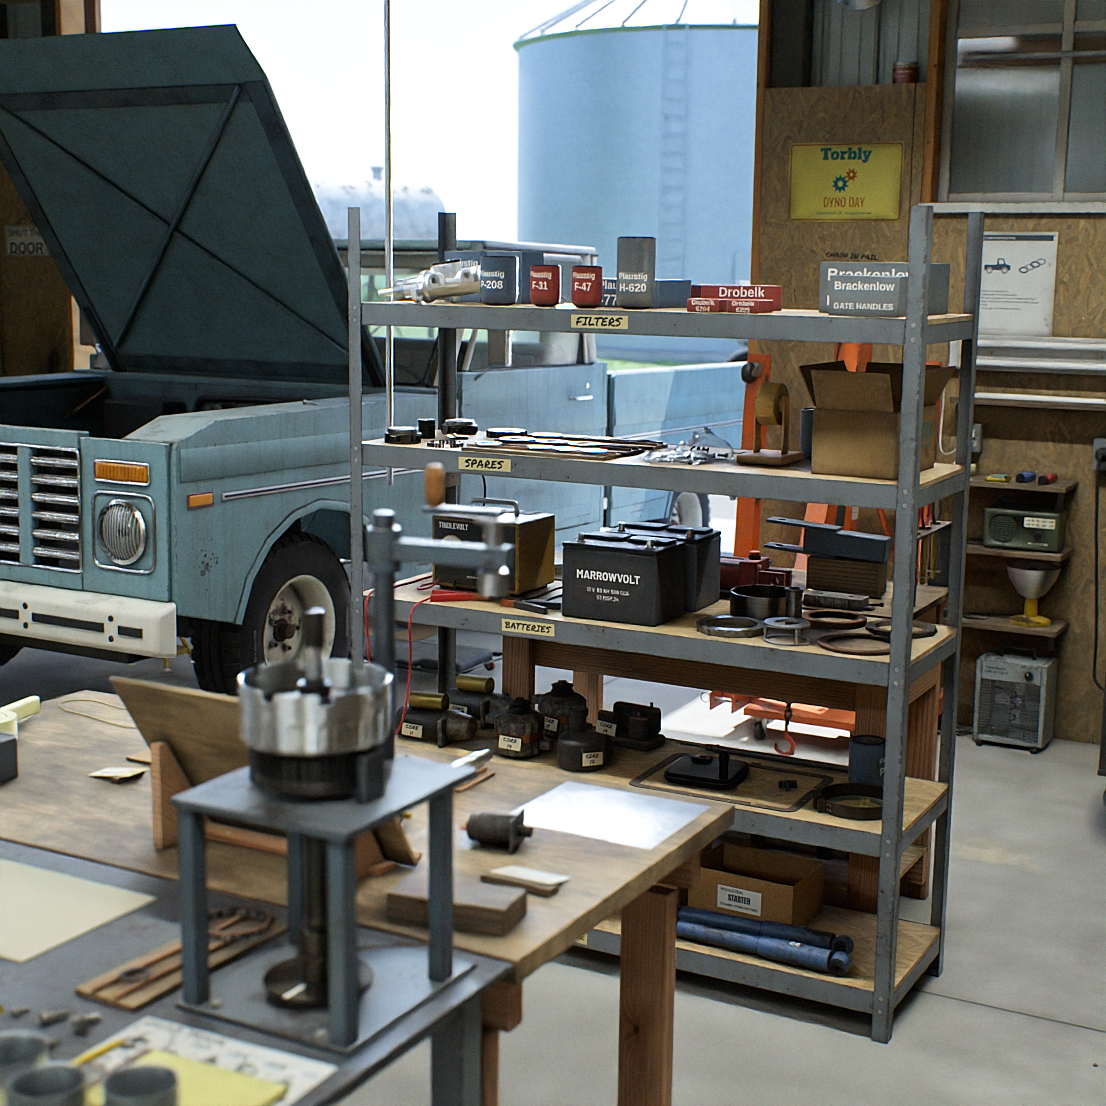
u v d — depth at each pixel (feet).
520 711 14.290
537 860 8.526
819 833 12.712
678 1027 12.930
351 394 14.166
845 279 12.300
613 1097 11.839
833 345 21.534
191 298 22.203
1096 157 20.478
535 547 14.550
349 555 22.261
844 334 12.043
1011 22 20.720
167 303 22.479
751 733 20.969
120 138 20.661
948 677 13.592
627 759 14.262
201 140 20.111
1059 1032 12.929
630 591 13.369
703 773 13.607
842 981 12.866
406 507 20.920
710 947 13.470
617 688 23.074
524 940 7.527
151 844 8.684
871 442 12.322
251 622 18.852
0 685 22.809
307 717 6.432
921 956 13.395
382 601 7.057
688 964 13.427
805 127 21.287
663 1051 9.345
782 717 20.333
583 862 8.506
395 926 7.665
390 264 14.672
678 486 12.848
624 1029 9.445
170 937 7.510
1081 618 20.539
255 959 7.240
